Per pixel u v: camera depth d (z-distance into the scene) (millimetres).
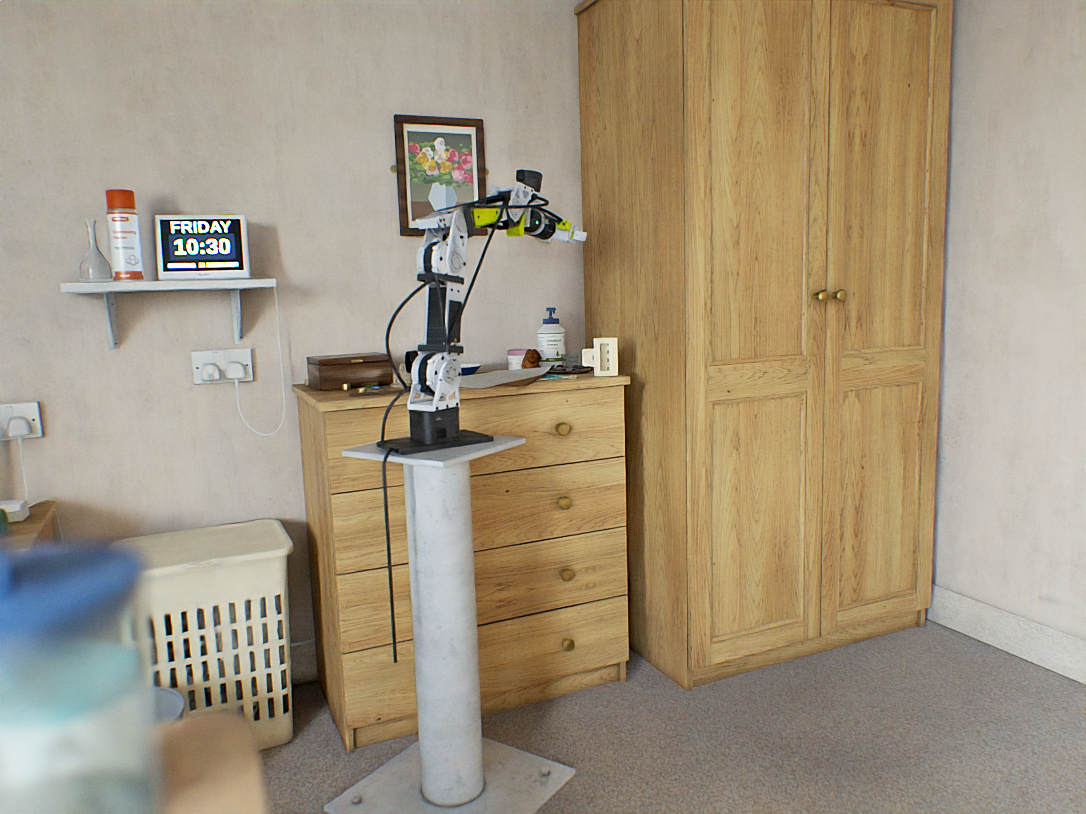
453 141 2332
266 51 2108
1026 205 2221
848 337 2282
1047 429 2223
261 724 1978
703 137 2001
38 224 1945
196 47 2041
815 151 2149
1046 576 2262
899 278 2337
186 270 1977
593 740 1984
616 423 2142
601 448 2132
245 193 2127
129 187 2015
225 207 2111
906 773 1811
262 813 499
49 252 1961
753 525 2218
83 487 2049
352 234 2252
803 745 1933
